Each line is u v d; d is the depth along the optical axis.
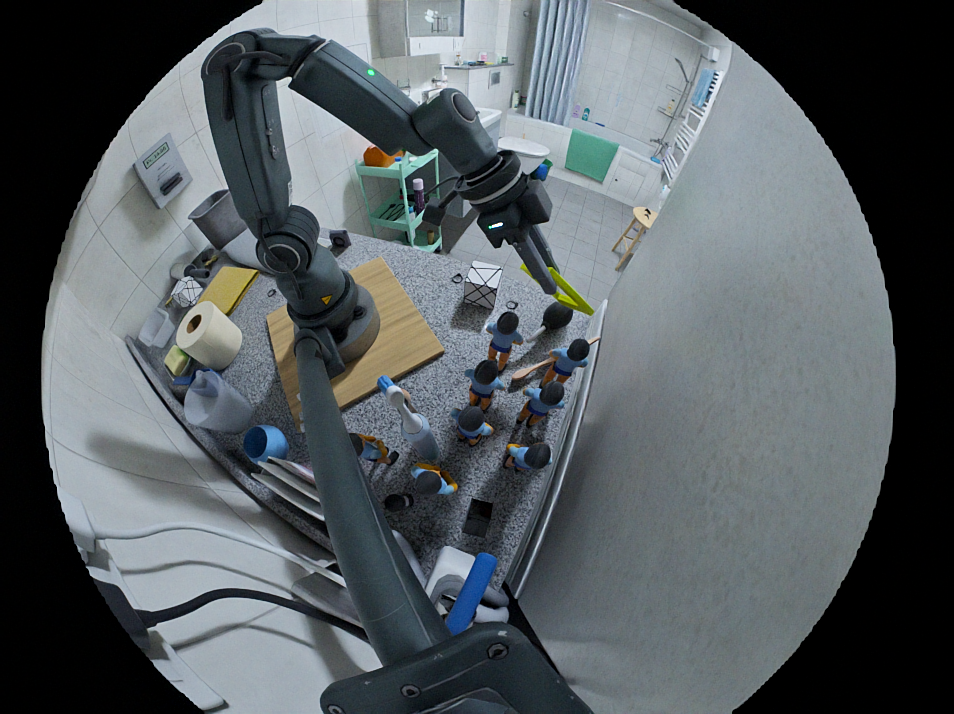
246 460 0.364
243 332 0.465
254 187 0.174
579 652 0.133
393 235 1.692
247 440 0.338
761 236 0.108
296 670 0.090
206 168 0.462
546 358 0.460
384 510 0.353
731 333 0.135
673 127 1.638
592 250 1.902
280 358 0.431
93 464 0.083
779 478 0.069
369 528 0.092
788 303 0.085
